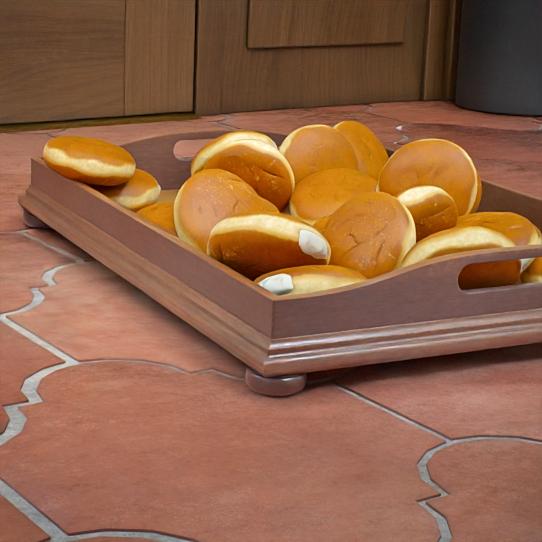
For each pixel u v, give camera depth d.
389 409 0.960
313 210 1.301
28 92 1.988
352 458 0.868
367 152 1.464
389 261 1.085
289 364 0.960
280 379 0.962
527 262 1.117
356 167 1.405
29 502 0.796
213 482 0.826
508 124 2.183
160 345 1.070
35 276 1.247
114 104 2.070
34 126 1.997
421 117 2.223
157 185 1.380
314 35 2.242
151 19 2.070
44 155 1.322
